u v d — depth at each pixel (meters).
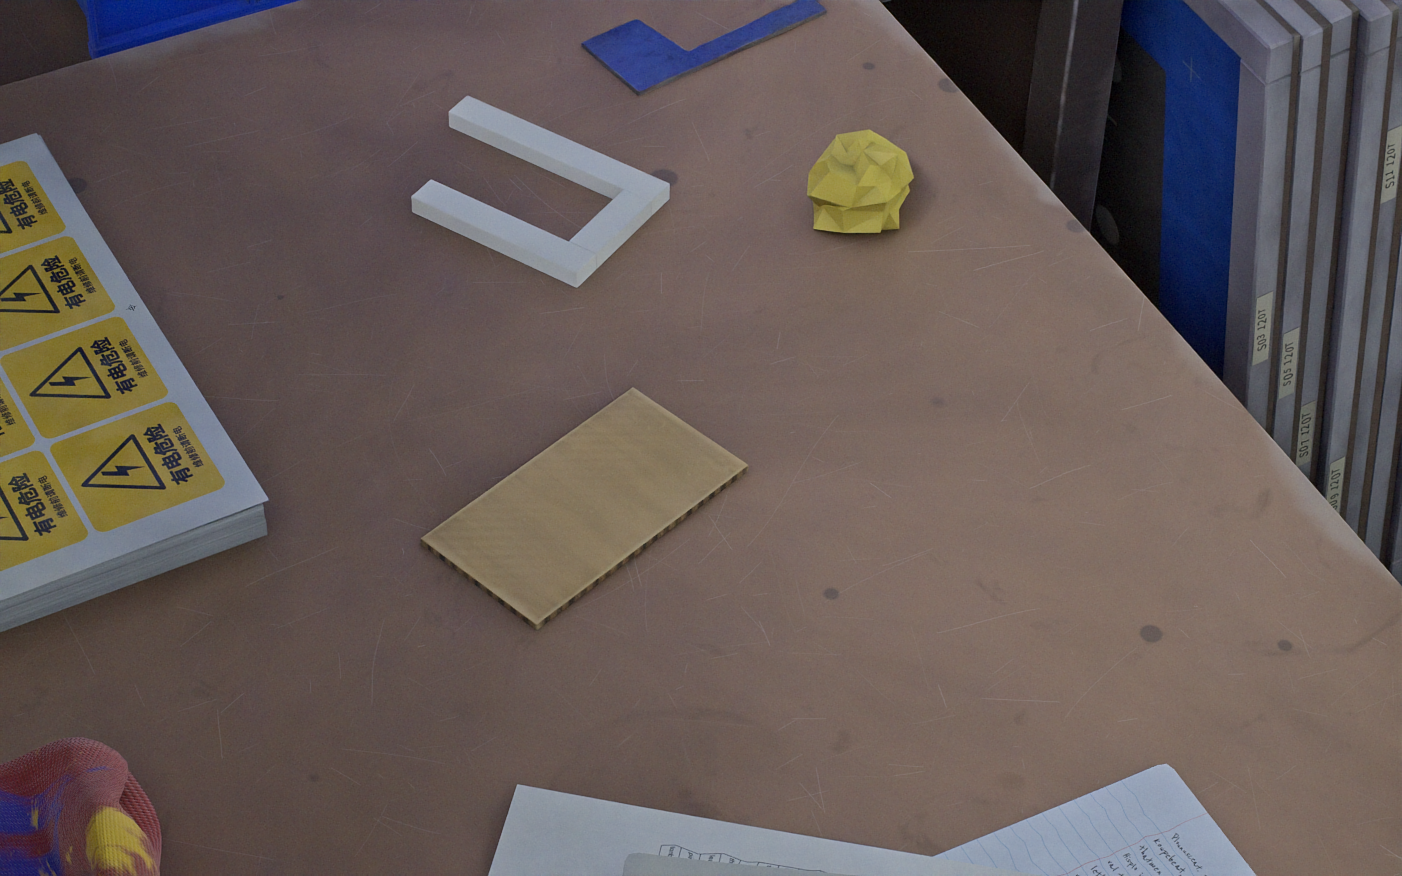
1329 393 2.069
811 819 1.168
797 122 1.475
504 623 1.237
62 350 1.318
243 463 1.270
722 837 1.159
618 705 1.207
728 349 1.358
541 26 1.526
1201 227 2.033
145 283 1.380
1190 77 1.955
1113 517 1.288
